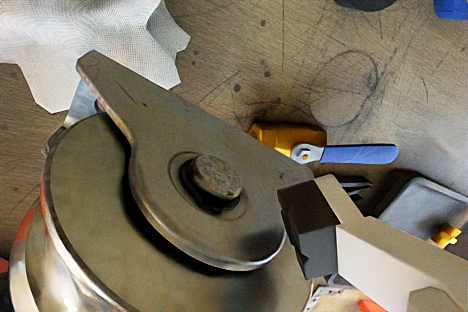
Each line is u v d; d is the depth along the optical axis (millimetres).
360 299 552
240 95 278
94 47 182
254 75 273
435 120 382
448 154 425
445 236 487
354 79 311
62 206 62
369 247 60
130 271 59
